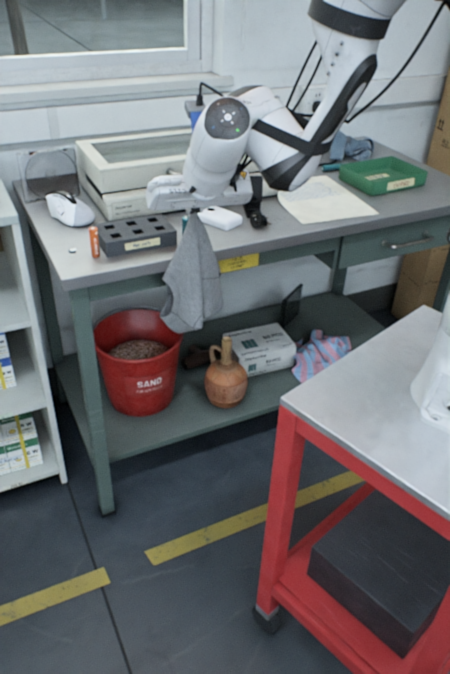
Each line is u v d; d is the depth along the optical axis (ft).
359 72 2.674
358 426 3.036
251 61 5.592
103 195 4.444
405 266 7.824
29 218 4.600
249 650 4.425
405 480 2.750
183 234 3.980
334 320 7.074
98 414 4.656
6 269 5.198
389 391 3.272
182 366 6.230
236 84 5.651
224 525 5.327
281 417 3.267
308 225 4.599
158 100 5.321
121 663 4.319
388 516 4.191
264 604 4.313
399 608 3.629
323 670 4.324
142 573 4.916
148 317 5.778
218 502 5.539
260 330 6.362
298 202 4.958
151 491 5.620
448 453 2.900
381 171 5.623
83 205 4.442
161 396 5.539
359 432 3.000
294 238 4.473
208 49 5.564
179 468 5.866
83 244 4.212
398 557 3.922
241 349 6.070
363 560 3.895
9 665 4.282
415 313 3.941
